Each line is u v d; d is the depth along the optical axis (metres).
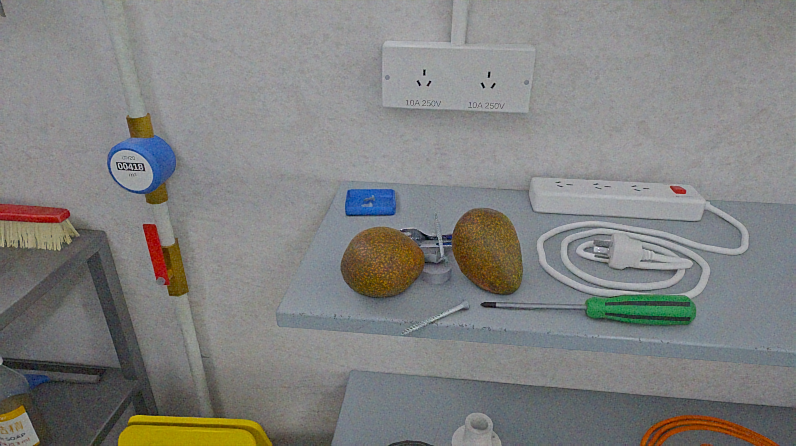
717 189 0.766
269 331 0.990
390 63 0.696
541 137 0.757
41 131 0.841
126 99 0.756
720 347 0.489
